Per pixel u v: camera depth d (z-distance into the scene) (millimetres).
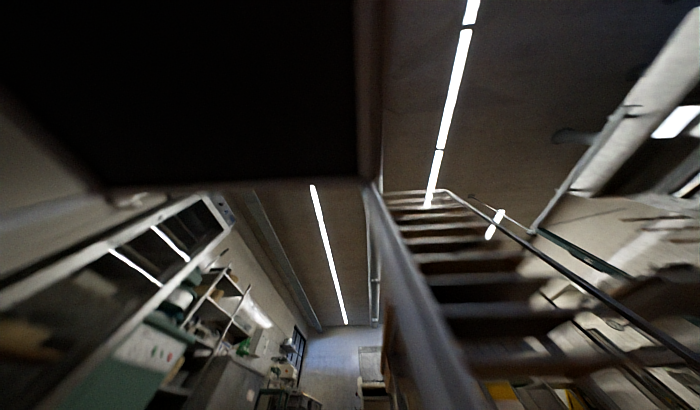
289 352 5031
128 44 420
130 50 426
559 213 3540
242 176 633
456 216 1267
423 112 2535
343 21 400
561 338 3734
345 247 4326
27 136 512
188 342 1470
